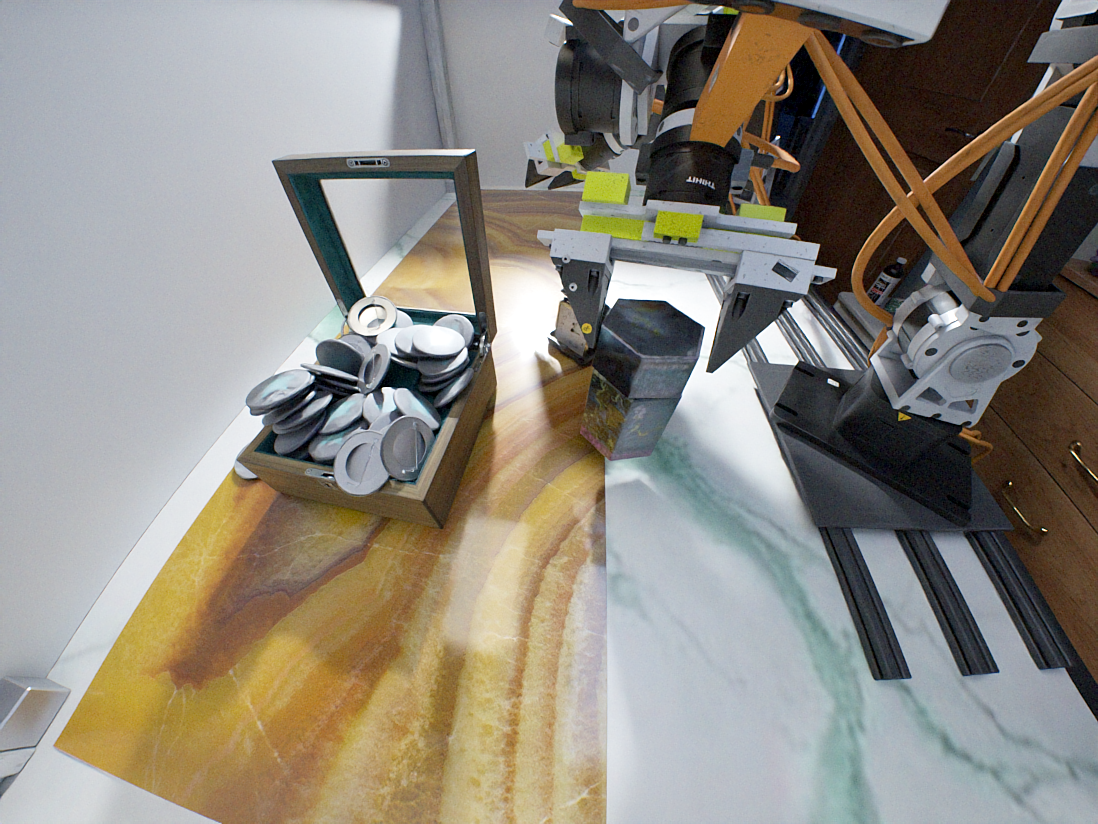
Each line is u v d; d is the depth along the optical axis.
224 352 0.389
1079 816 0.160
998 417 0.751
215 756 0.195
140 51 0.246
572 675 0.240
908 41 0.092
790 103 5.269
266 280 0.441
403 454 0.284
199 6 0.286
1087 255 0.741
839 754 0.200
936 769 0.186
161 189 0.296
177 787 0.180
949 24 0.980
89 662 0.223
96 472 0.262
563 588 0.282
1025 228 0.162
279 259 0.459
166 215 0.305
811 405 0.377
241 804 0.179
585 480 0.353
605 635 0.258
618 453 0.303
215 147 0.344
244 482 0.347
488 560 0.298
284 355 0.485
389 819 0.182
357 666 0.241
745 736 0.212
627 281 0.640
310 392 0.302
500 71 0.852
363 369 0.347
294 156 0.286
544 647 0.252
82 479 0.250
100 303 0.258
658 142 0.209
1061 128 0.146
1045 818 0.161
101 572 0.263
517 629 0.261
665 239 0.206
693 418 0.411
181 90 0.293
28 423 0.211
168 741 0.197
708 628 0.260
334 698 0.226
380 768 0.200
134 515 0.295
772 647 0.249
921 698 0.216
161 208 0.299
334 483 0.275
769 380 0.420
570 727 0.218
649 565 0.295
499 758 0.206
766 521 0.321
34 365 0.213
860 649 0.243
